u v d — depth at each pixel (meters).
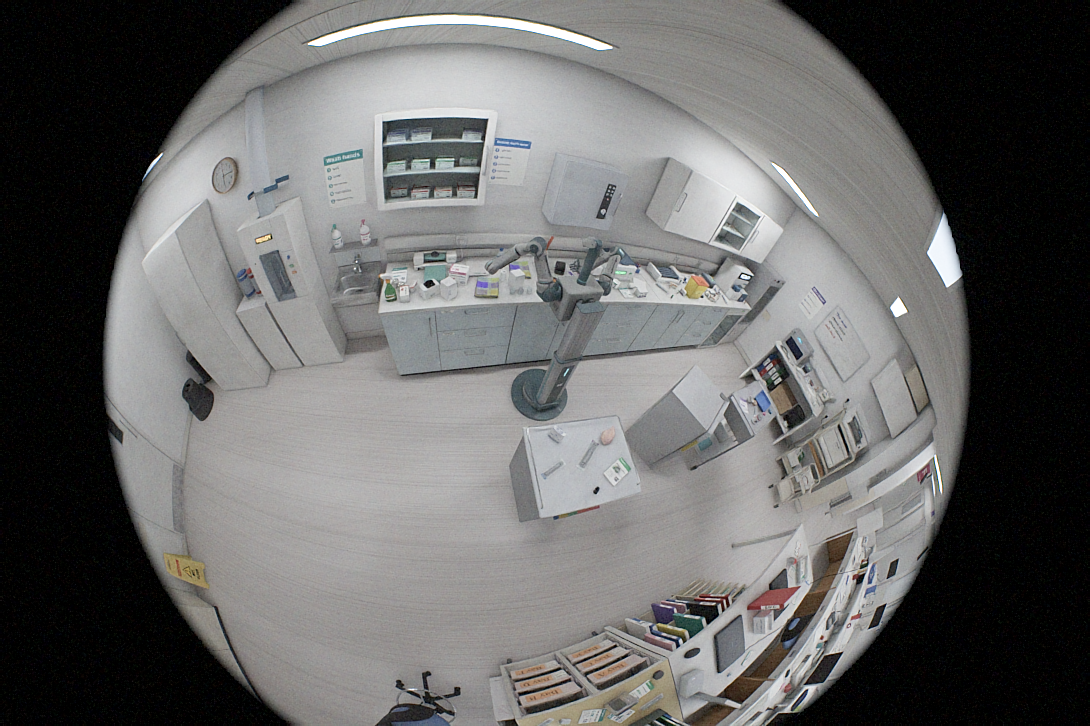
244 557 0.873
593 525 1.952
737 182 1.935
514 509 1.923
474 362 2.415
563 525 1.916
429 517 1.737
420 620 1.229
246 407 1.654
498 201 1.820
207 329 1.036
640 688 0.577
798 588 0.671
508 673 0.950
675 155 1.684
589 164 1.508
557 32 0.490
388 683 0.750
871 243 0.556
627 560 1.801
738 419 1.867
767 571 1.019
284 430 1.719
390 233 1.744
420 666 0.962
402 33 0.431
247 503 1.189
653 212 2.066
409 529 1.641
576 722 0.436
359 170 1.245
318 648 0.712
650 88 1.091
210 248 0.823
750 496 2.314
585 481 1.268
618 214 2.156
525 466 1.465
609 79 1.104
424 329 1.903
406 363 2.151
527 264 2.210
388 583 1.340
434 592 1.400
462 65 0.885
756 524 2.100
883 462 1.011
